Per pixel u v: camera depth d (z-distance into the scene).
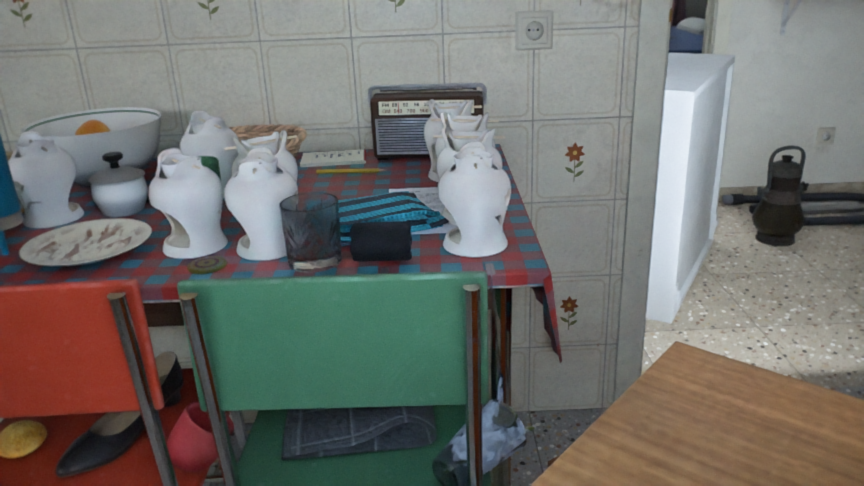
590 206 1.722
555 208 1.722
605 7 1.550
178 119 1.622
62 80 1.584
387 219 1.158
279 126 1.592
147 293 0.996
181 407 1.245
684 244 2.444
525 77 1.603
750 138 3.317
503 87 1.610
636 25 1.565
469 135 1.180
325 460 1.101
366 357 0.905
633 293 1.800
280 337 0.895
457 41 1.570
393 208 1.202
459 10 1.546
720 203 3.400
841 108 3.272
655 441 0.648
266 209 1.036
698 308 2.446
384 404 0.932
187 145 1.311
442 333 0.892
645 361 2.151
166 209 1.053
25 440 1.132
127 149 1.398
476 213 1.023
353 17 1.547
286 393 0.926
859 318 2.343
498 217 1.092
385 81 1.600
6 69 1.573
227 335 0.894
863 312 2.379
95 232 1.178
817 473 0.603
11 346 0.902
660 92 1.610
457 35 1.565
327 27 1.553
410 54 1.579
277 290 0.870
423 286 0.867
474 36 1.567
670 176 2.189
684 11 6.295
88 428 1.199
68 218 1.250
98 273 1.047
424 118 1.510
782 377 0.735
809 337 2.244
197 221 1.071
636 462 0.623
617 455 0.633
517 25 1.553
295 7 1.536
